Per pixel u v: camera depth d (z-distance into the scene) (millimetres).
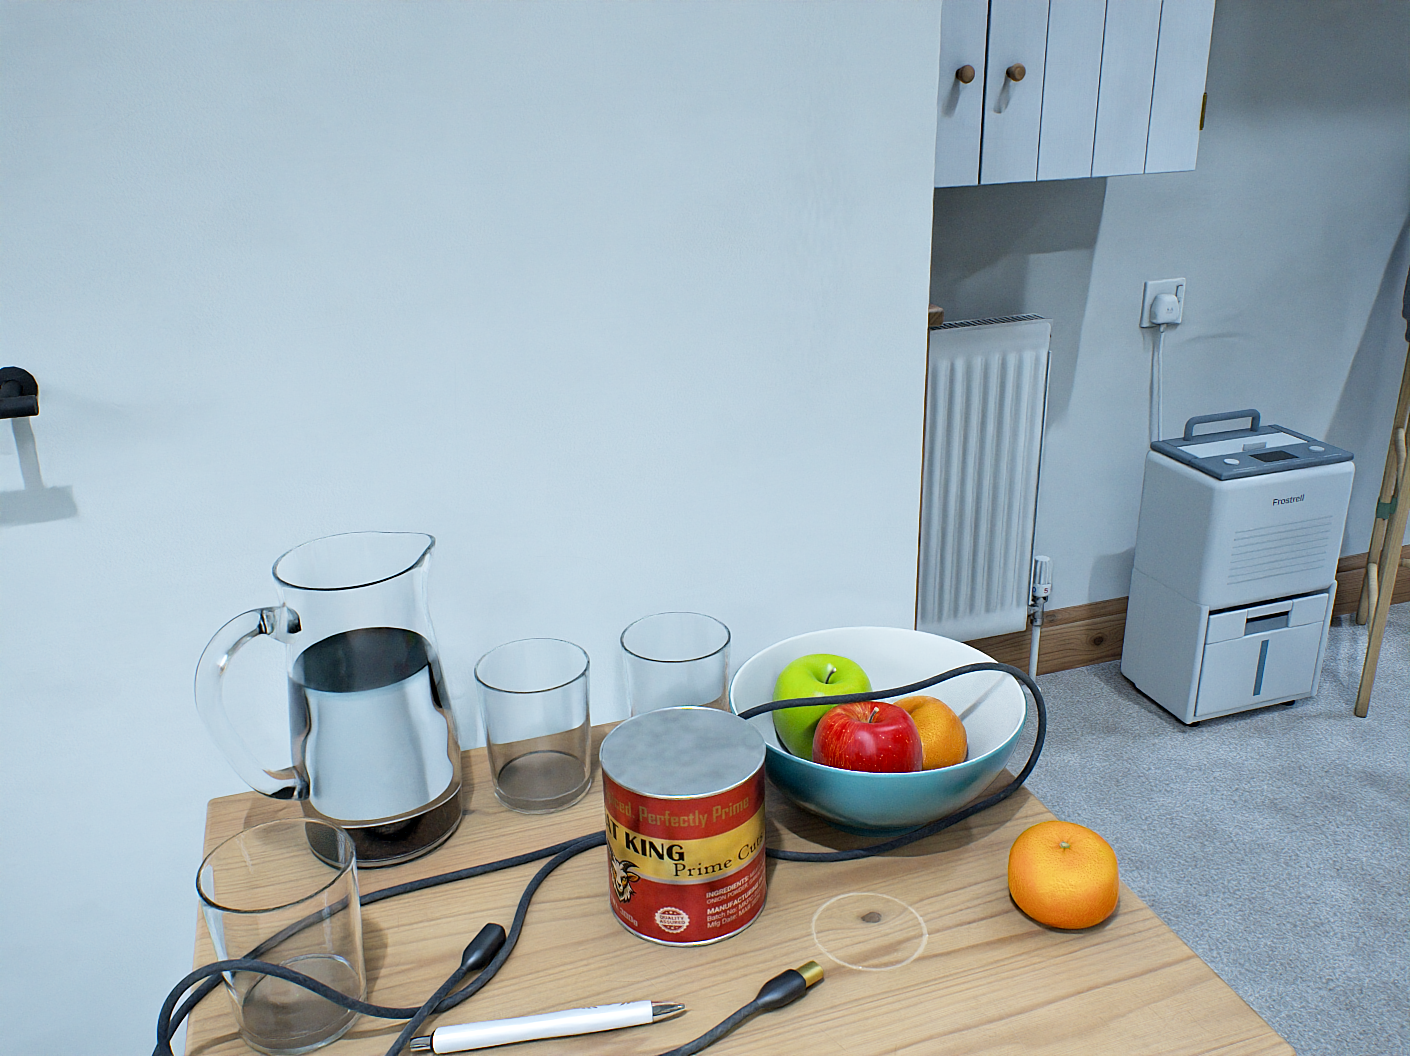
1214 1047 602
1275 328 2359
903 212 864
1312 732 2231
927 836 766
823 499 926
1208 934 1740
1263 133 2196
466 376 805
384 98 731
